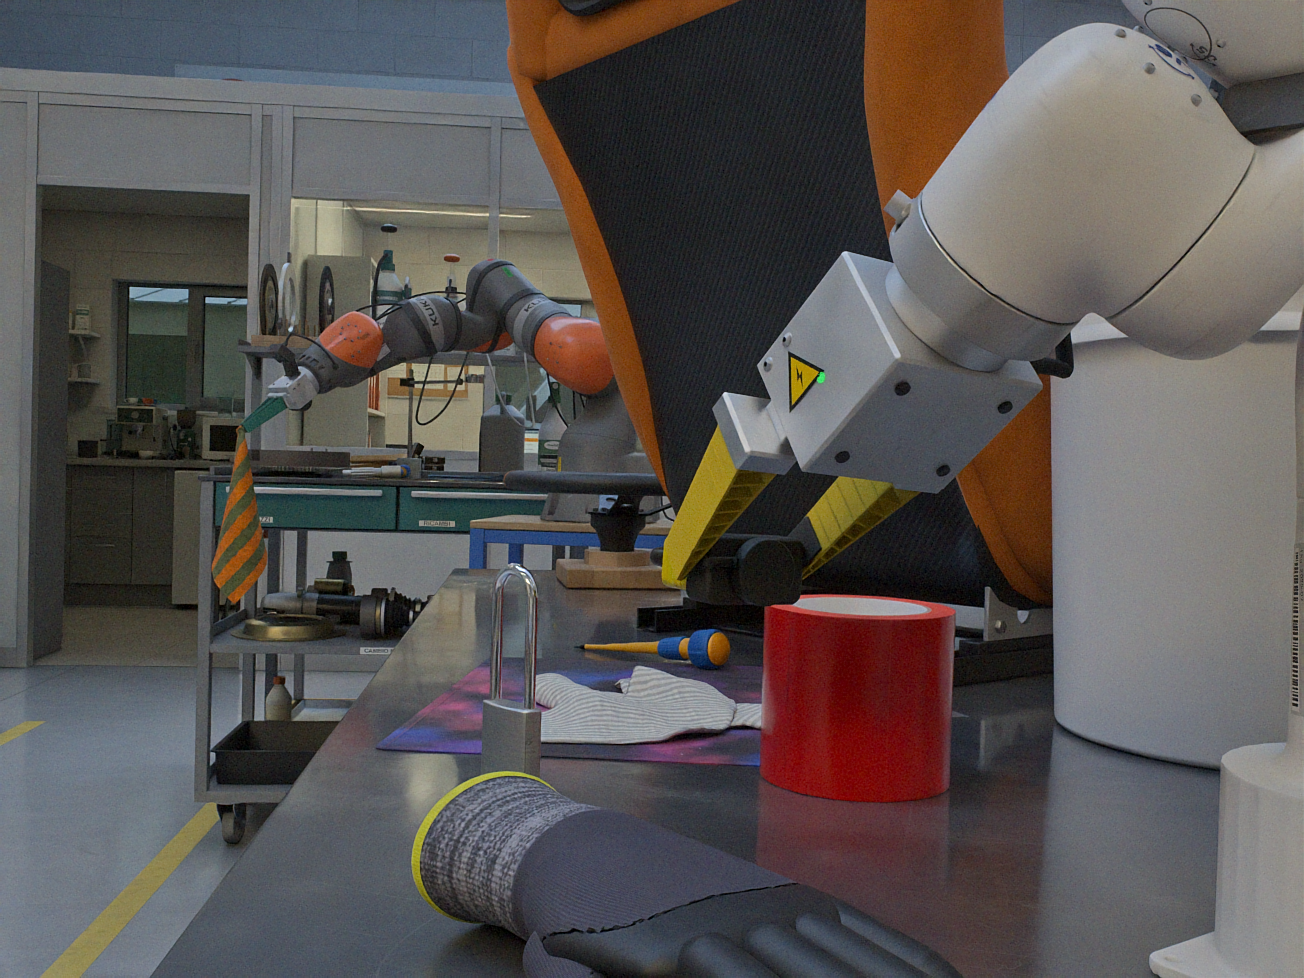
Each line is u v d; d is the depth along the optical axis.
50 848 2.928
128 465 7.373
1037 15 8.499
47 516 5.639
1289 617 0.739
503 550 5.545
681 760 0.746
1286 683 0.741
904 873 0.550
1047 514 1.042
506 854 0.425
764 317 1.147
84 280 7.934
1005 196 0.418
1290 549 0.737
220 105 5.386
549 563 5.566
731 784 0.697
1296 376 0.448
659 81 1.119
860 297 0.473
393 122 5.465
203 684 2.907
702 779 0.706
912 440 0.497
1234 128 0.415
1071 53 0.403
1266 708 0.745
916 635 0.669
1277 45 0.413
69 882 2.701
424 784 0.678
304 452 3.021
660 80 1.117
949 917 0.497
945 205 0.439
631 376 1.326
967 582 1.092
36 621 5.545
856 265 0.481
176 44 7.961
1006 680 1.079
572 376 2.613
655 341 1.283
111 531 7.409
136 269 7.963
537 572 2.024
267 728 3.310
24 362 5.324
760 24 1.006
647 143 1.166
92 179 5.341
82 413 7.939
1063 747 0.817
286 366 2.659
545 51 1.237
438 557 5.518
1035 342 0.450
